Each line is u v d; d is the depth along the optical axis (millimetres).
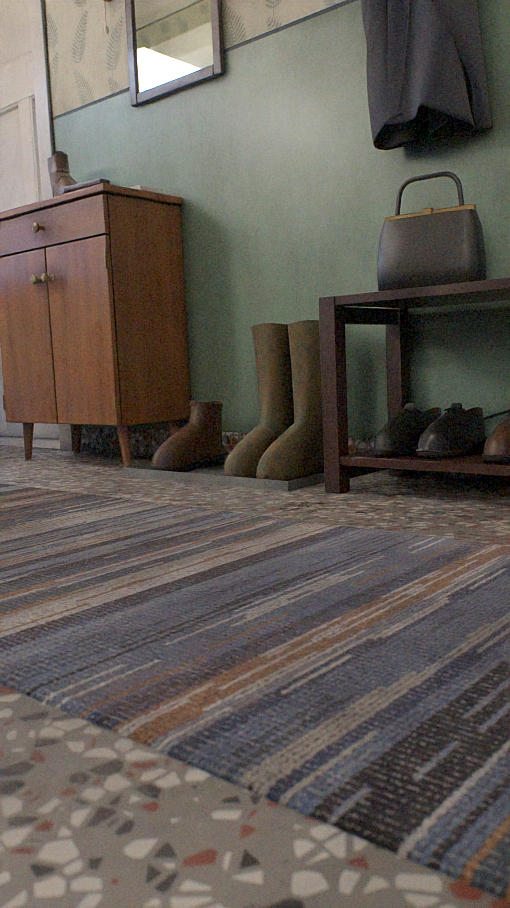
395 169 2042
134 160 2677
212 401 2461
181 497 1891
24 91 3404
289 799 564
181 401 2591
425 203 1998
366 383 2175
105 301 2360
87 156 2834
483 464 1602
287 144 2256
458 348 1985
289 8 2198
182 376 2590
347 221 2154
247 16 2296
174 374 2562
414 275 1829
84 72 2793
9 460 2848
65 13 2823
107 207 2332
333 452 1840
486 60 1855
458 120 1868
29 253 2584
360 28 2061
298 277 2284
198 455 2355
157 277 2489
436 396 2040
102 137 2770
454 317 1982
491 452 1599
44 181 2989
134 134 2662
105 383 2405
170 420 2610
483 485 1874
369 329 2148
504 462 1609
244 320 2438
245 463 2077
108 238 2336
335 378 1813
